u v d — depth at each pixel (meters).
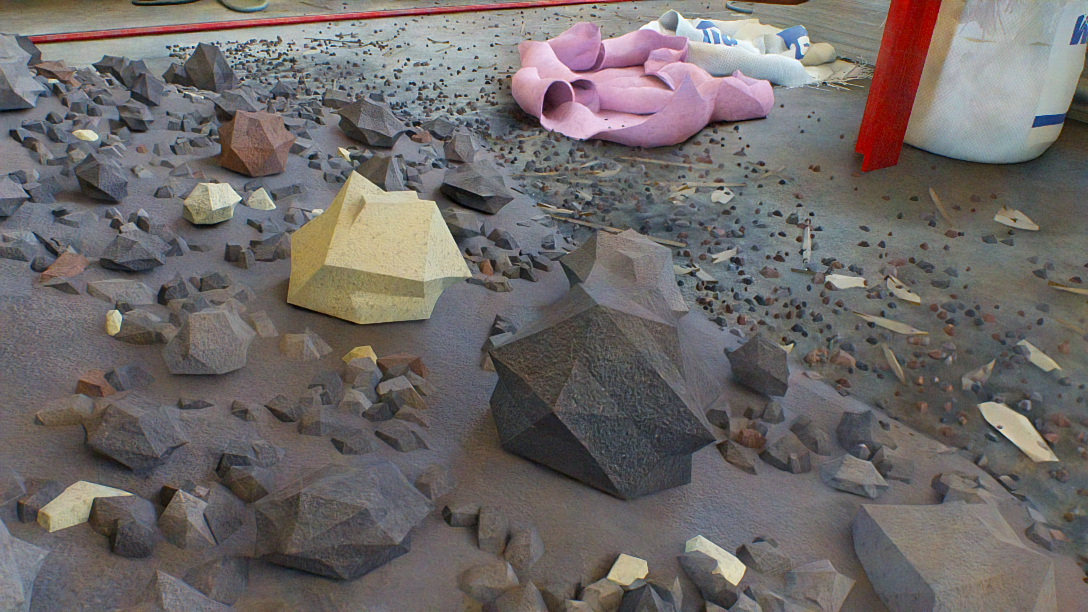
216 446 0.268
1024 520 0.346
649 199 0.679
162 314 0.352
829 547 0.293
